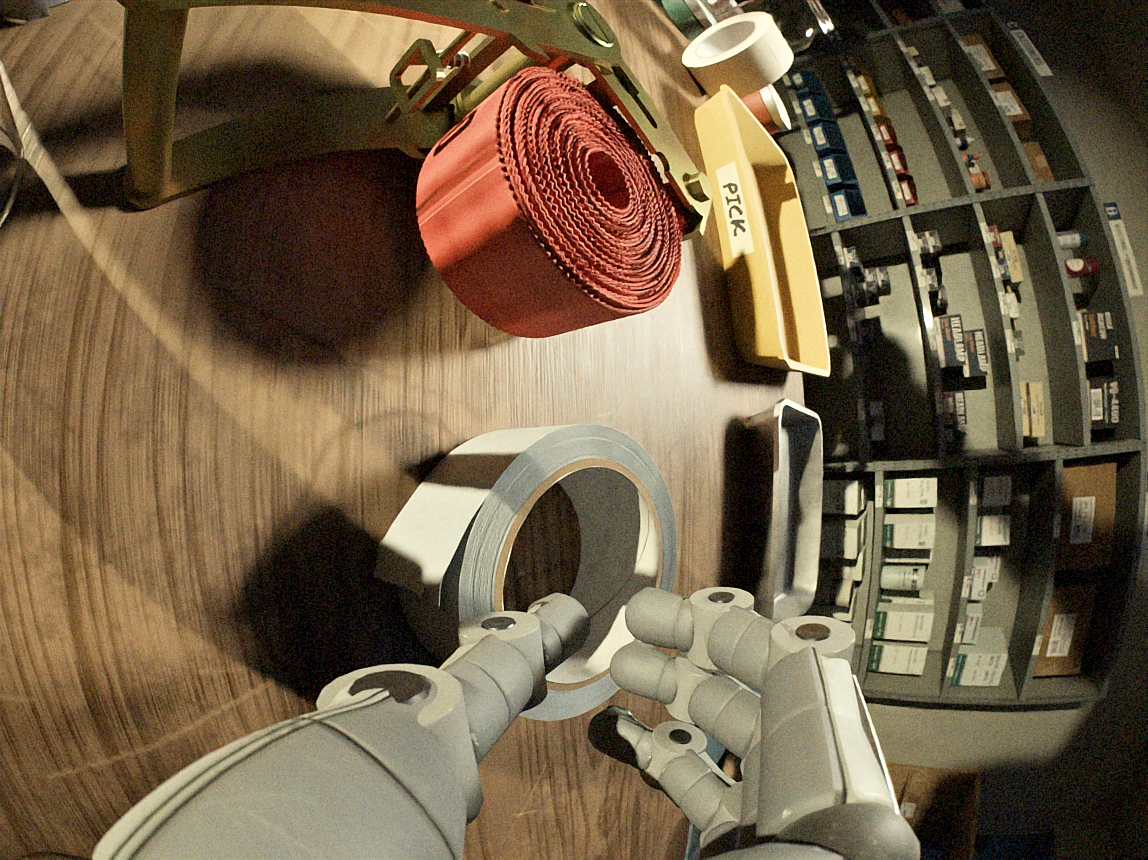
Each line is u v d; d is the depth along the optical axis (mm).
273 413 119
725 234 352
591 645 166
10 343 53
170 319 95
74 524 67
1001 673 854
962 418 1263
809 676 53
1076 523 757
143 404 88
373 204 146
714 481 309
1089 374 895
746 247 336
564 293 132
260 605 107
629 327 250
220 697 90
